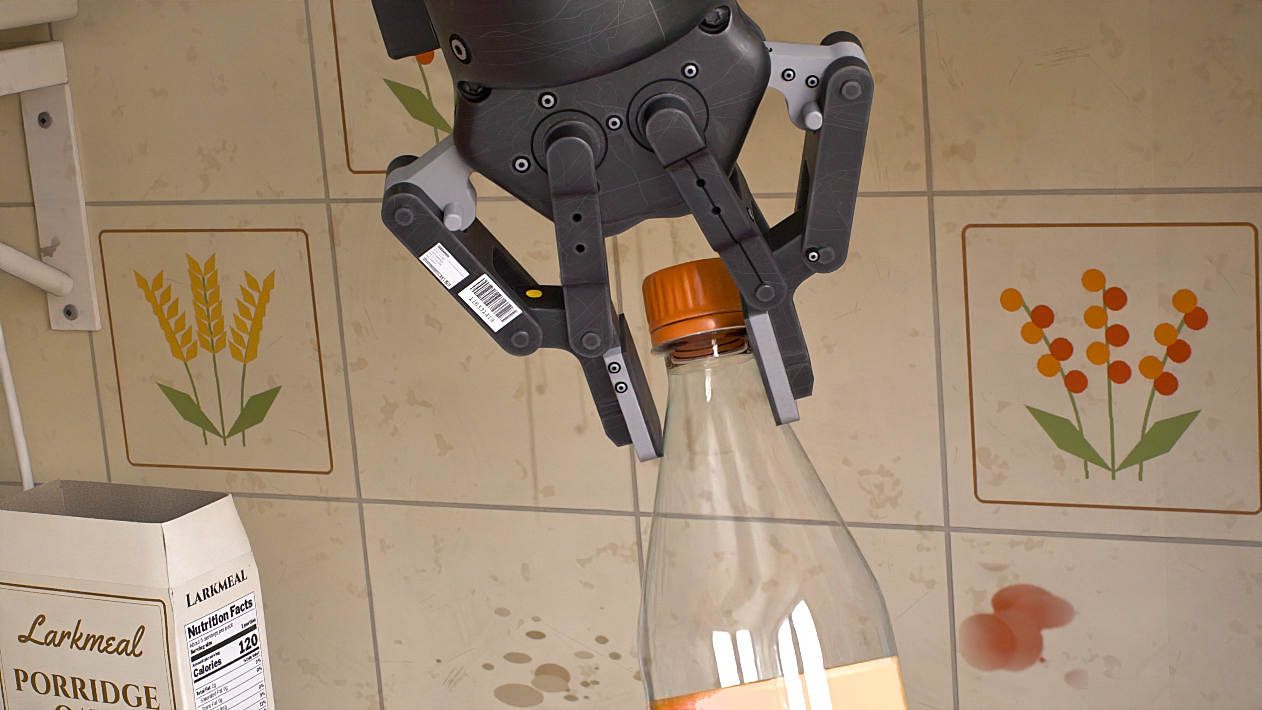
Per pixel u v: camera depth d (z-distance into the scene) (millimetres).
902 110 1006
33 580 1123
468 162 603
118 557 1096
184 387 1194
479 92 593
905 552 1053
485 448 1130
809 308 1045
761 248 616
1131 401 995
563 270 611
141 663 1101
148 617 1092
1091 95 972
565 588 1130
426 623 1167
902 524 1051
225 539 1118
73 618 1115
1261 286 961
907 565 1054
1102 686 1030
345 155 1124
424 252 613
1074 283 993
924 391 1032
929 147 1005
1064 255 992
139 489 1158
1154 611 1012
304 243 1145
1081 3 965
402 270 1126
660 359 1081
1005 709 1051
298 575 1192
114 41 1163
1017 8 976
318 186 1134
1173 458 993
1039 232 994
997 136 992
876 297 1031
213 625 1109
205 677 1105
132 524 1092
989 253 1005
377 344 1141
